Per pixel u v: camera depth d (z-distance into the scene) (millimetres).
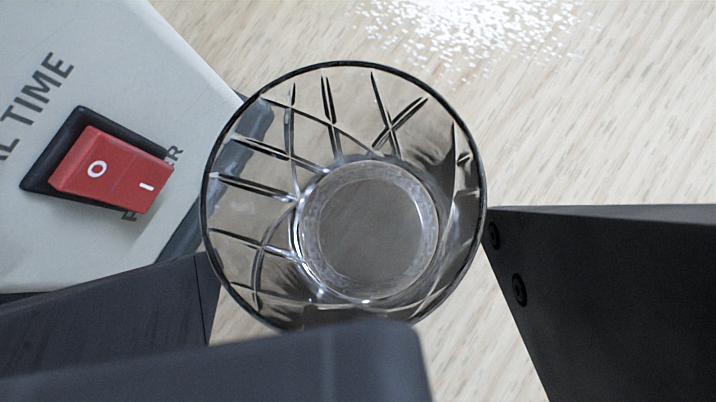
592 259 61
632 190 193
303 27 229
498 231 105
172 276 95
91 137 111
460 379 185
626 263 53
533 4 216
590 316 65
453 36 217
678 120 196
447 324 190
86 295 67
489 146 204
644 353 53
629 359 56
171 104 139
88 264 143
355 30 225
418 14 221
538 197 197
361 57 221
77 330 64
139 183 131
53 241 125
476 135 206
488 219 112
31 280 125
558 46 210
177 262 98
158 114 136
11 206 107
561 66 208
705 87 198
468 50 215
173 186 162
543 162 200
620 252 54
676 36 204
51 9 92
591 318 65
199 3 239
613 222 55
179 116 145
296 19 230
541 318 85
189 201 177
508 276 102
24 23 89
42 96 100
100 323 69
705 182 190
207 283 113
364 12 225
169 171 139
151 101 130
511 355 184
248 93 225
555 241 73
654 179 192
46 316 59
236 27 233
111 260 152
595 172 196
